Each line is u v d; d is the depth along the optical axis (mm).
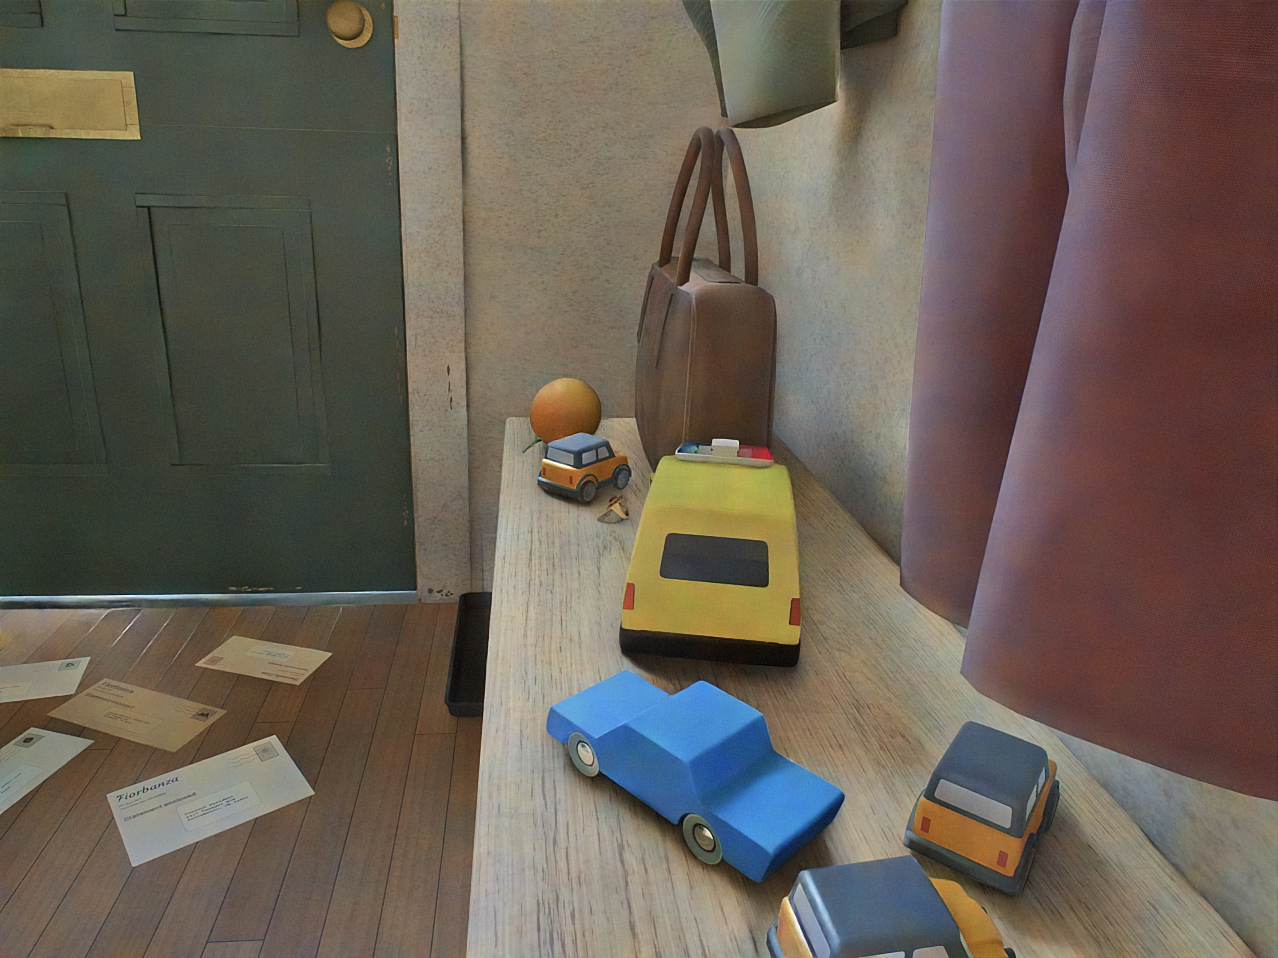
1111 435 256
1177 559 254
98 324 1353
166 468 1442
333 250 1364
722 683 529
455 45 1268
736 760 399
